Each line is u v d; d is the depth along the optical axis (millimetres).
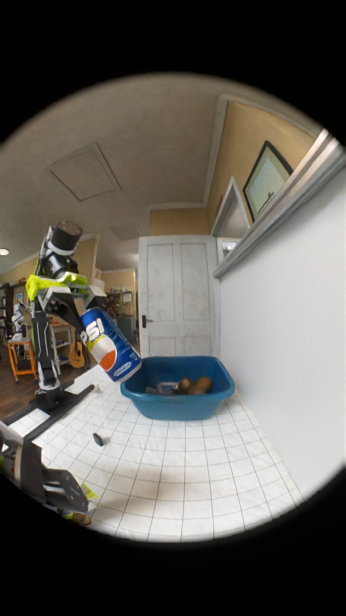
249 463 175
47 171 676
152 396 352
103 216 1955
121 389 384
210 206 1565
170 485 147
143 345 1681
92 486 103
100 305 260
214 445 274
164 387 647
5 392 841
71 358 2206
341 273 110
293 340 248
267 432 256
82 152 654
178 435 334
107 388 617
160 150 860
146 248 1692
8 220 1028
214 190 1257
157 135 658
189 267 1685
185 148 833
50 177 795
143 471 189
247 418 363
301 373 203
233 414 404
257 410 354
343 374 91
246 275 508
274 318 334
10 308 2570
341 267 108
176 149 850
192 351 1675
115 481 141
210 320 1657
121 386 397
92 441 265
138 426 374
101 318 207
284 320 288
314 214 136
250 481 114
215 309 927
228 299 756
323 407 110
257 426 309
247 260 484
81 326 188
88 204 1563
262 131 203
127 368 194
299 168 91
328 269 139
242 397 497
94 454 216
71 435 260
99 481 127
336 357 117
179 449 274
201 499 97
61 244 205
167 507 79
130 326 4759
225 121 383
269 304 359
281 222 240
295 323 245
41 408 306
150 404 373
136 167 1075
